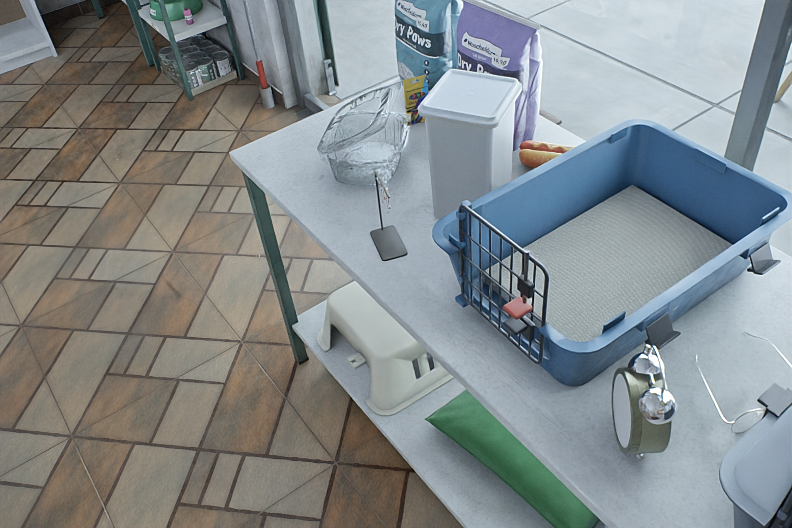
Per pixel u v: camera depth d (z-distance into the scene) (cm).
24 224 260.7
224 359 206.9
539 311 112.4
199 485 178.2
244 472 179.8
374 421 168.8
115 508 175.5
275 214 252.7
